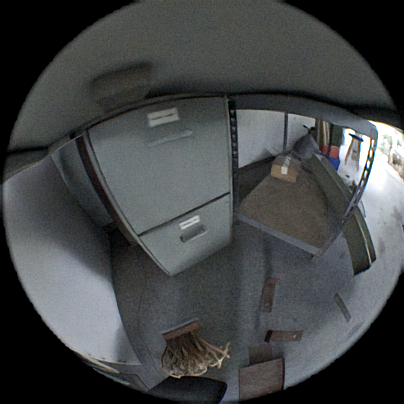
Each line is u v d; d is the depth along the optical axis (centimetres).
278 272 53.9
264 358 17.8
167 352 18.4
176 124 28.9
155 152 29.6
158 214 38.2
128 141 24.7
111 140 22.2
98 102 10.4
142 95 17.4
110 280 52.4
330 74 7.2
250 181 128.3
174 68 14.9
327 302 29.3
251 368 14.3
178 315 42.1
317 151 132.9
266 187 96.0
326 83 11.6
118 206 30.5
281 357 14.8
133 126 23.7
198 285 55.3
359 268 27.7
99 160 22.4
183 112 28.2
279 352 18.3
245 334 31.6
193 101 27.9
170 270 54.7
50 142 15.8
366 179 20.0
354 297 19.8
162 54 8.9
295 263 55.1
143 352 21.3
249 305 43.4
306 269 50.0
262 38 5.5
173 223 42.9
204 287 54.2
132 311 40.8
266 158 157.9
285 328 28.6
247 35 5.5
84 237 51.5
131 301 45.7
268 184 99.1
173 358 15.7
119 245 78.1
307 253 57.5
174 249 49.2
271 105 35.4
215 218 53.5
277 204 79.0
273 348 21.4
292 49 5.8
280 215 70.9
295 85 22.1
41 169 24.6
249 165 145.8
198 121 31.5
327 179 69.5
